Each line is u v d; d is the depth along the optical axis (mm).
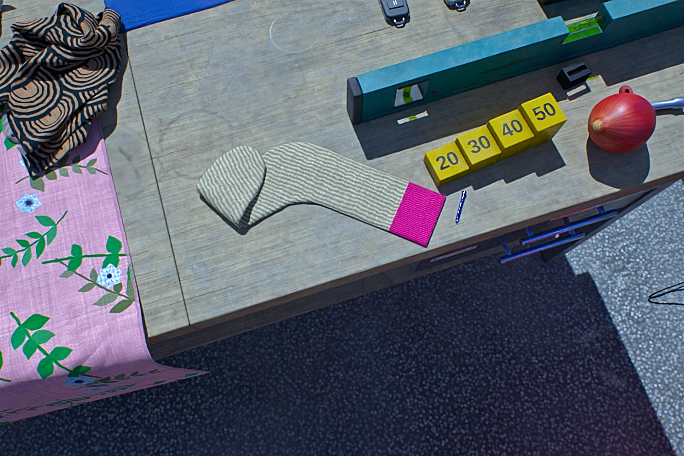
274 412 1397
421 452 1366
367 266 611
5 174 645
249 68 692
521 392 1411
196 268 611
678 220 1555
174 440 1376
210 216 630
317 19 715
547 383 1417
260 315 1274
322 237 622
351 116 651
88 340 582
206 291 603
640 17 651
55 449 1370
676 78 686
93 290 602
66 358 578
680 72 689
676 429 1382
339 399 1406
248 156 646
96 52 679
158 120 669
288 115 671
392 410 1398
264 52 699
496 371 1427
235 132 664
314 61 695
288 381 1420
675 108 665
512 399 1405
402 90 664
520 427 1384
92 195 637
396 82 607
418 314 1474
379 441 1375
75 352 579
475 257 1317
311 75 688
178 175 646
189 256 615
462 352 1442
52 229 624
